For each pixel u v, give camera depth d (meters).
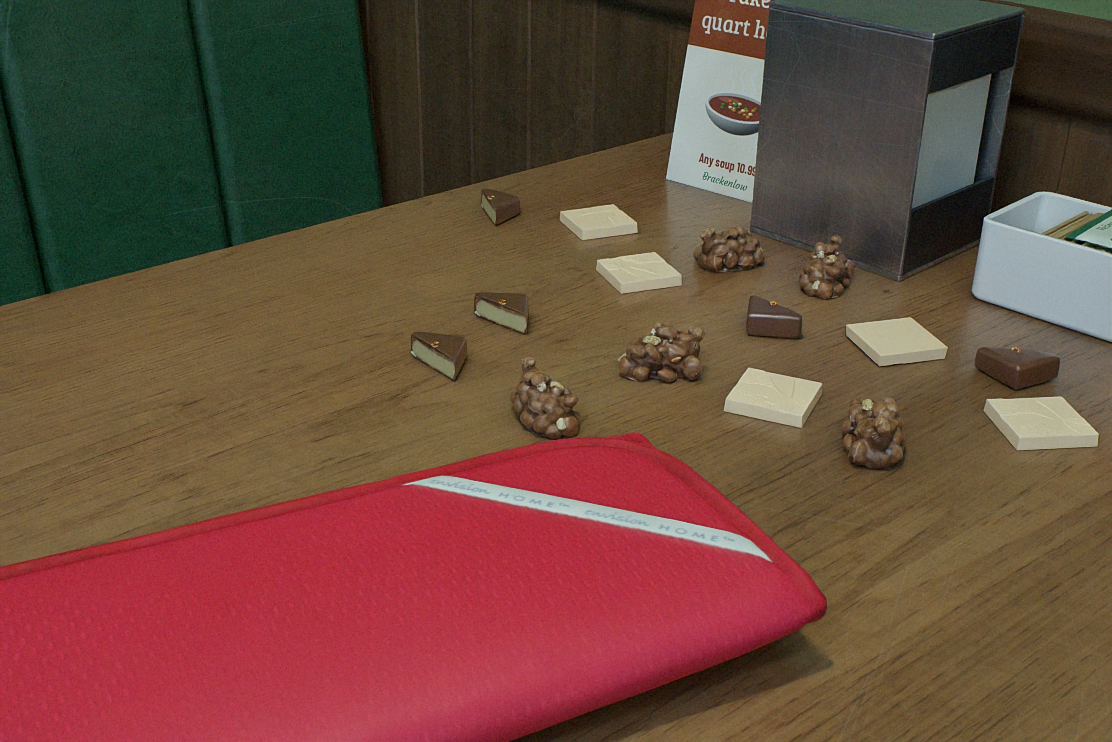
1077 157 0.872
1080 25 0.831
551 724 0.451
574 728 0.469
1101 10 0.838
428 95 1.400
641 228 0.902
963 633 0.519
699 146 0.968
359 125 1.444
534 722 0.446
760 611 0.481
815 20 0.811
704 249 0.833
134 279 0.815
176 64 1.298
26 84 1.213
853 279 0.828
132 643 0.456
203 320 0.764
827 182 0.841
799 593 0.489
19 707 0.430
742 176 0.949
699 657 0.469
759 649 0.509
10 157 1.220
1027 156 0.899
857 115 0.810
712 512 0.527
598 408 0.676
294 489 0.605
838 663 0.502
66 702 0.432
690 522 0.520
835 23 0.801
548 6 1.218
